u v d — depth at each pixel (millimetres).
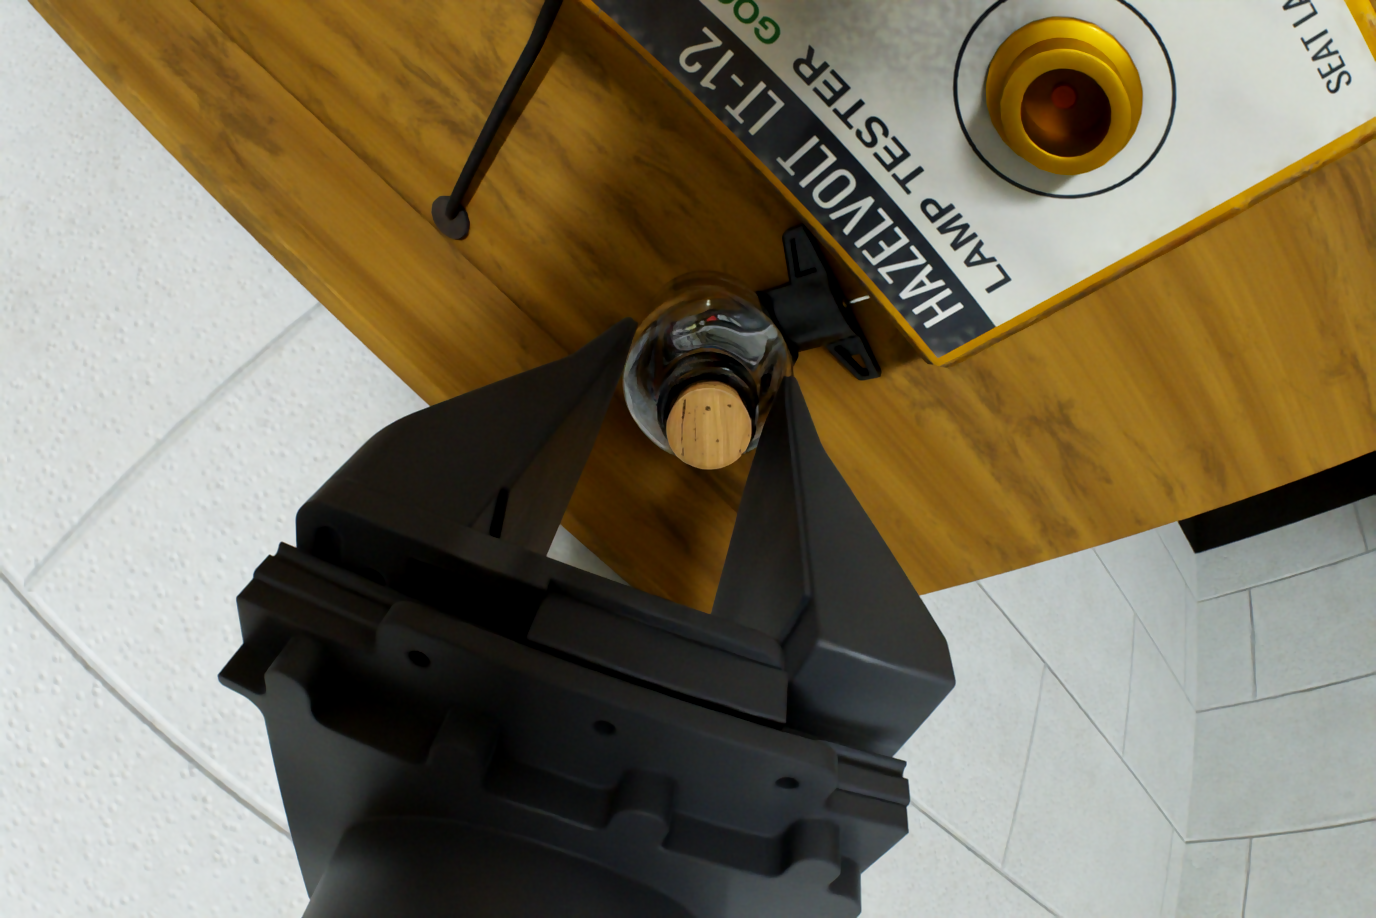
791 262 251
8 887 161
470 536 77
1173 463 230
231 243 296
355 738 67
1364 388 166
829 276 248
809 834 68
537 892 66
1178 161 118
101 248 257
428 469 84
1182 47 101
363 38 265
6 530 204
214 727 232
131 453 245
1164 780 676
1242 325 182
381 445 84
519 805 68
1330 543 752
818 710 86
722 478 368
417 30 252
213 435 268
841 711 86
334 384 308
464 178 287
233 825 223
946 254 163
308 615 69
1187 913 605
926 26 127
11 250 229
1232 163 111
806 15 137
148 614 231
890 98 142
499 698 67
